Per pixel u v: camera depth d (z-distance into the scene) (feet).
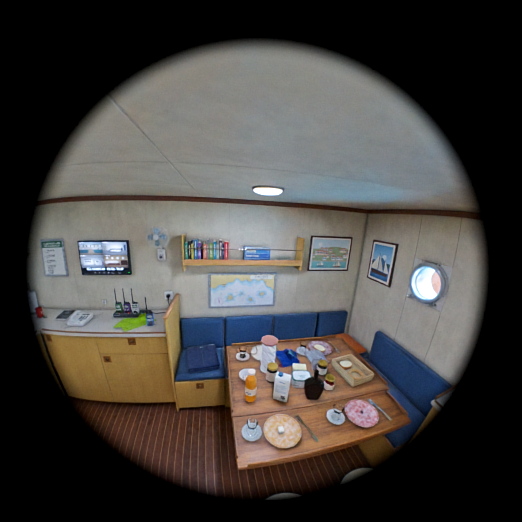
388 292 6.406
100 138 1.286
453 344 4.145
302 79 0.712
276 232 6.898
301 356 5.585
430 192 2.664
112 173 2.570
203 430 5.520
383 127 1.033
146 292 6.590
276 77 0.713
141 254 6.259
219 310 7.238
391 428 3.267
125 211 5.847
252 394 3.944
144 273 6.424
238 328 7.251
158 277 6.543
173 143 1.521
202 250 6.591
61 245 5.631
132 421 5.456
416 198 3.411
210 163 2.159
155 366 5.701
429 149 1.188
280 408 3.910
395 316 6.086
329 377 4.370
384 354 6.125
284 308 7.714
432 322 4.809
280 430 3.330
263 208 6.612
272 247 7.007
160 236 5.843
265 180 3.051
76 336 5.028
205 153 1.798
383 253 6.577
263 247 6.709
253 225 6.692
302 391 4.364
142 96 0.818
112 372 5.499
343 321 8.071
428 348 4.862
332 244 7.356
